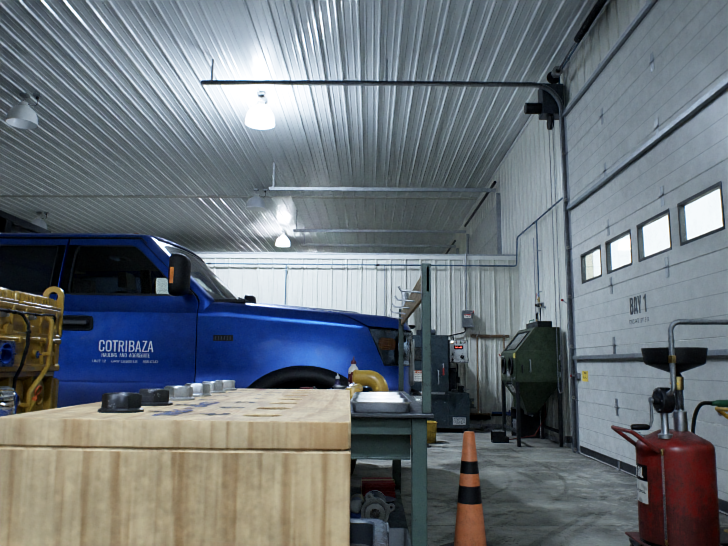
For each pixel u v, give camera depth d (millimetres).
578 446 7190
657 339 5234
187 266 4350
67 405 4538
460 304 10440
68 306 4627
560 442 7768
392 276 10523
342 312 4670
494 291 10455
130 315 4596
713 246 4373
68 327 4582
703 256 4507
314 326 4577
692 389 4642
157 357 4565
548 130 8131
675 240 4935
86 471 250
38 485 248
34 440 251
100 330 4588
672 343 3018
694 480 2932
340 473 253
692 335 4654
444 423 9319
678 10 4878
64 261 4783
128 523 247
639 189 5616
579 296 7242
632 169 5771
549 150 8082
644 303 5496
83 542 246
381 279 10517
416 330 9863
